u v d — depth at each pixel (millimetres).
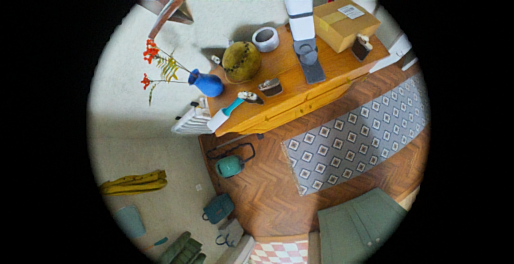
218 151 1508
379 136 761
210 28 322
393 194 579
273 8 311
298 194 1068
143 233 345
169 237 574
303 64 340
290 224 1059
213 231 1049
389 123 709
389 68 679
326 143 996
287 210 1094
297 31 198
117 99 316
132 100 405
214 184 1512
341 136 939
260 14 330
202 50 408
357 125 875
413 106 526
